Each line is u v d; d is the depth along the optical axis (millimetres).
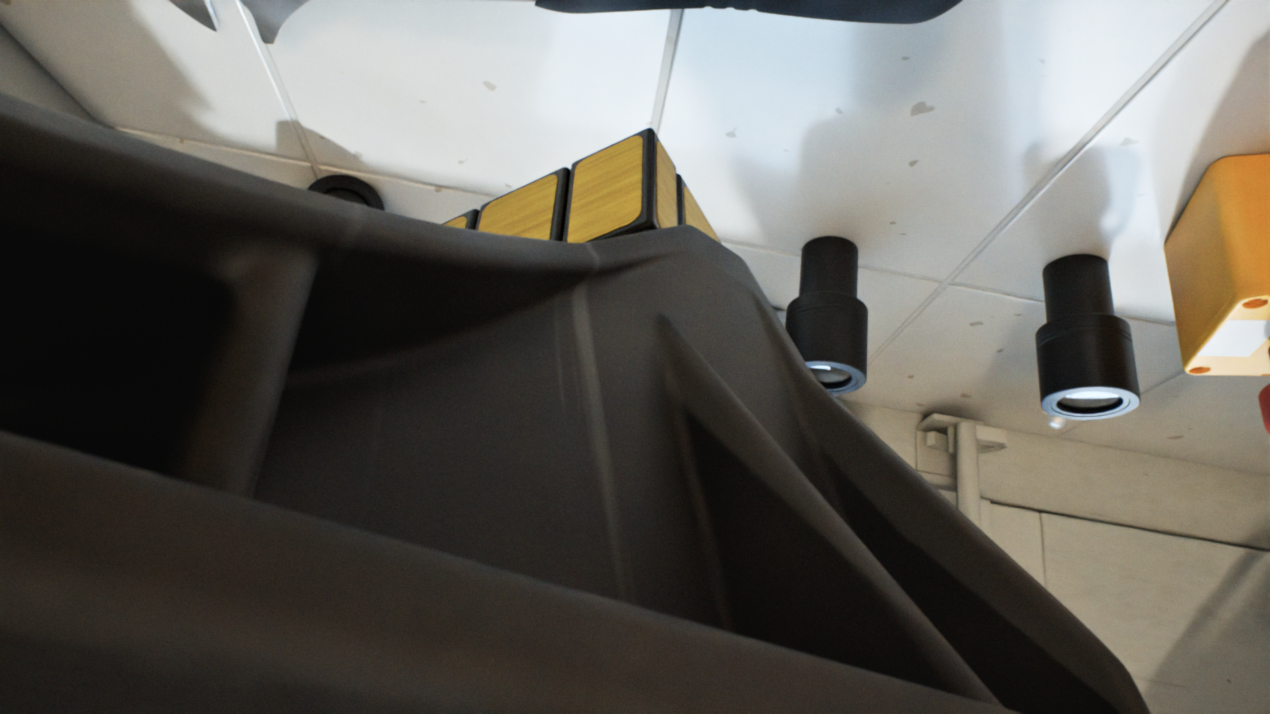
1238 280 240
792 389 90
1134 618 438
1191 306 274
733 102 266
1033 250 318
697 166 300
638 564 53
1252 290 235
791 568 53
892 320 386
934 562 68
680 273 90
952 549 67
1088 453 490
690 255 96
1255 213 245
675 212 119
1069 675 56
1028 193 287
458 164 321
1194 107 240
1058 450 489
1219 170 256
